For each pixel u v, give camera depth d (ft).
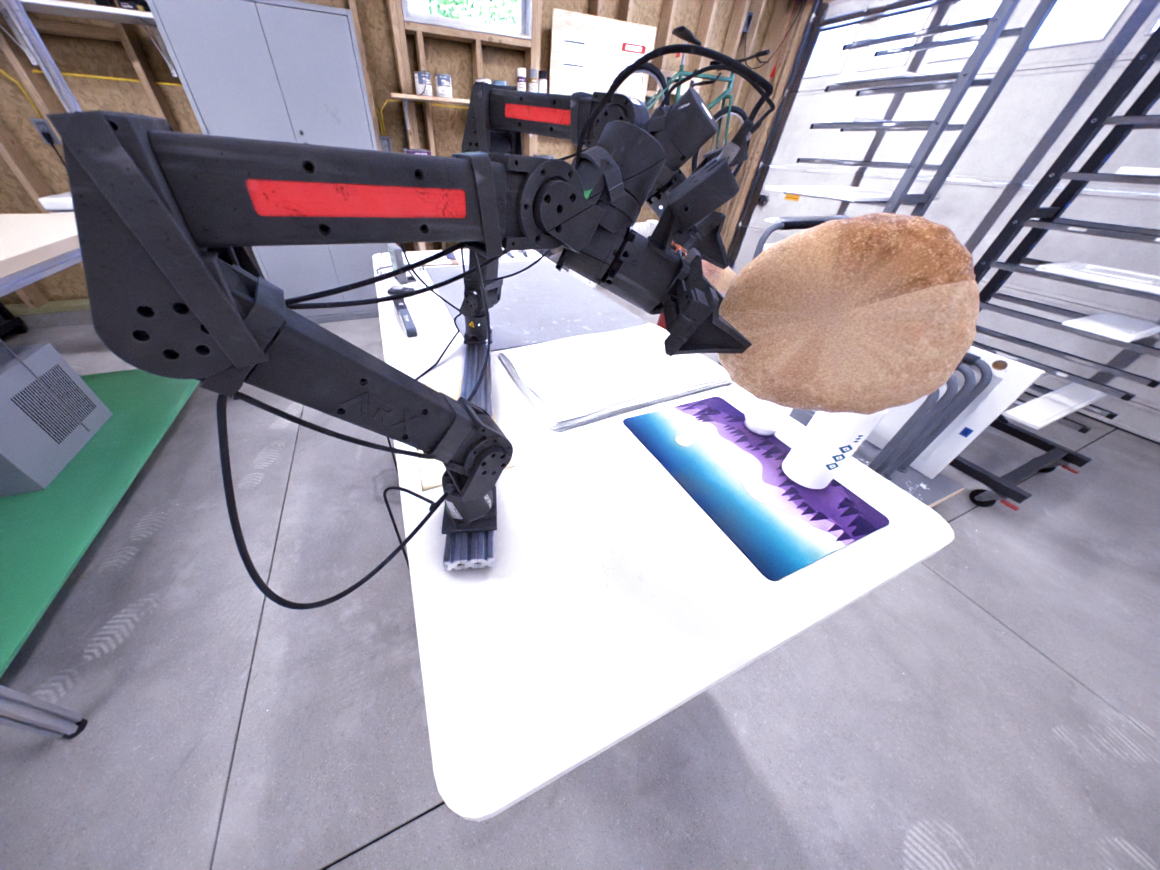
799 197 10.655
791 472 1.818
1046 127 6.612
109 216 0.500
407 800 2.535
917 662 3.365
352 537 4.175
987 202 7.420
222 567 3.828
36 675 3.021
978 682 3.254
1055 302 6.892
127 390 5.044
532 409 2.267
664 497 1.735
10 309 7.724
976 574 4.113
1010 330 7.476
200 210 0.579
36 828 2.369
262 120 6.482
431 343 2.942
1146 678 3.334
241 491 4.641
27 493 3.591
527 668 1.147
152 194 0.504
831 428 1.599
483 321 2.708
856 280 0.923
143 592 3.591
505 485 1.755
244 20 5.773
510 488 1.741
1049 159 6.650
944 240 0.841
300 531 4.210
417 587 1.340
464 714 1.049
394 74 8.151
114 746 2.696
